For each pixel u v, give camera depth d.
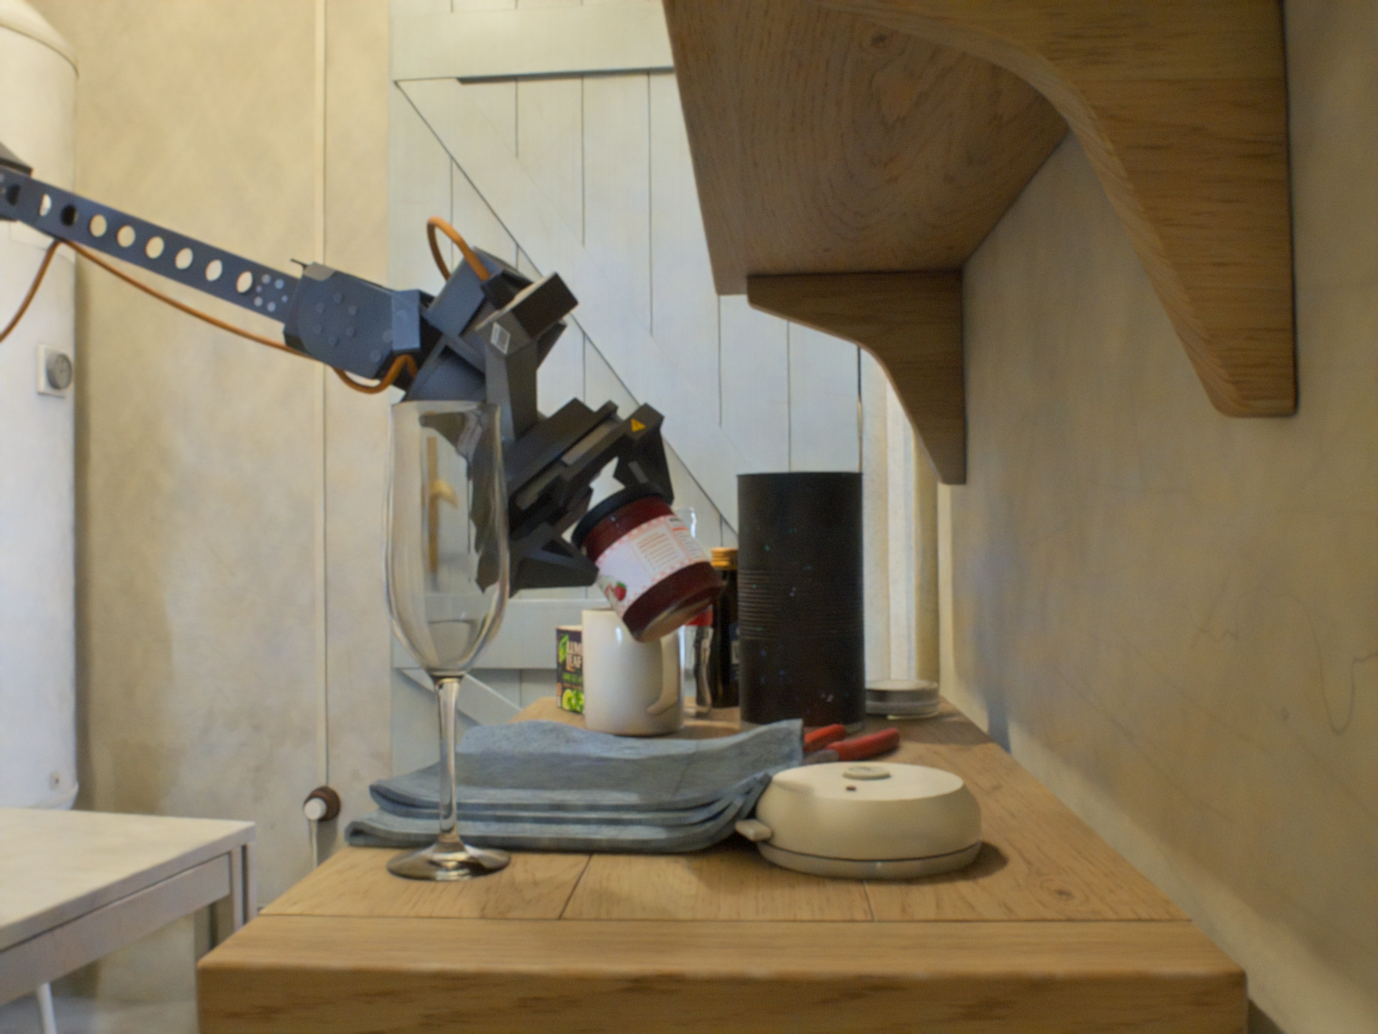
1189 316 0.418
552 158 2.221
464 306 0.783
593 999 0.445
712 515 2.183
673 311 2.196
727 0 0.528
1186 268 0.416
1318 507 0.401
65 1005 2.552
